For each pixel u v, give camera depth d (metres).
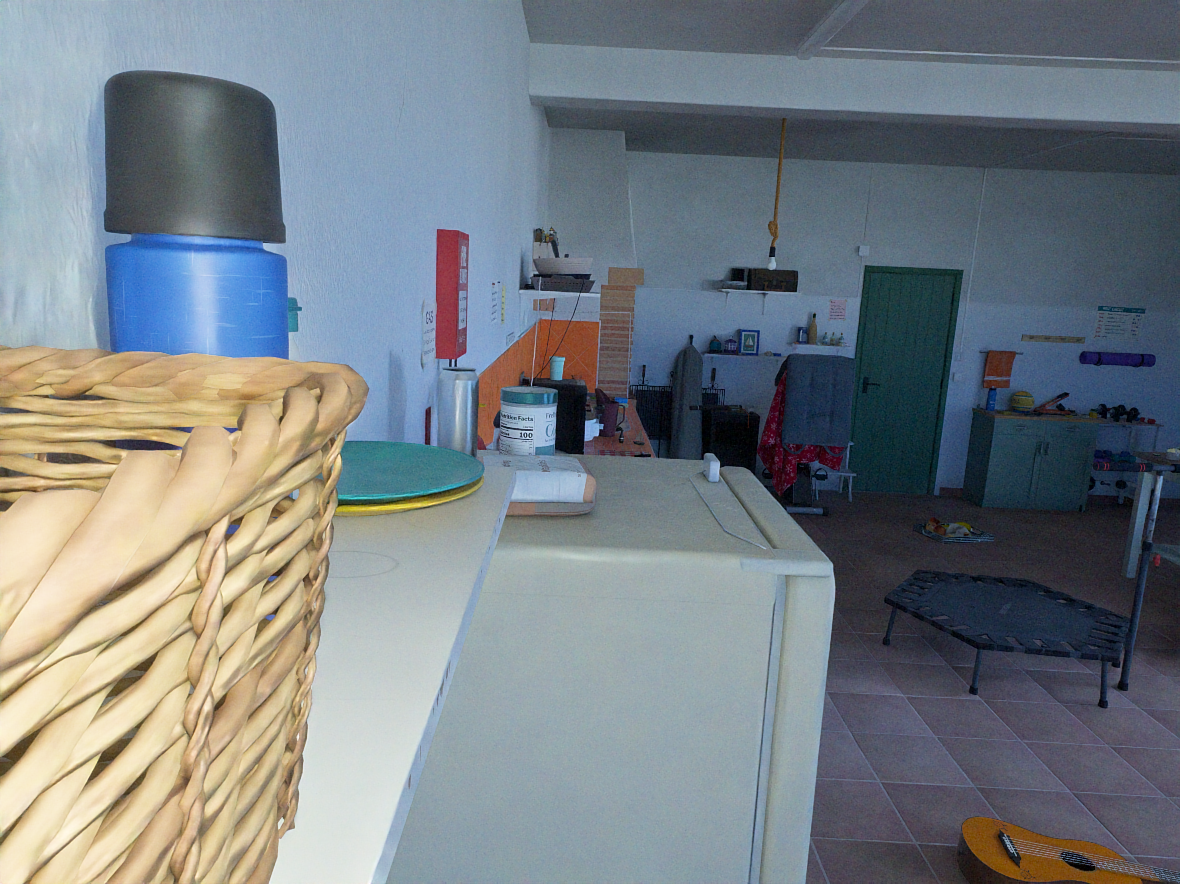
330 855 0.281
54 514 0.116
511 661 1.061
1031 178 7.523
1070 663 4.442
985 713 3.856
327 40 0.996
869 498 7.794
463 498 0.734
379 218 1.283
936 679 4.170
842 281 7.686
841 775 3.299
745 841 1.107
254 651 0.232
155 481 0.141
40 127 0.485
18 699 0.120
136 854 0.169
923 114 4.288
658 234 7.609
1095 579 5.821
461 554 0.587
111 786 0.152
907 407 7.901
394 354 1.430
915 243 7.625
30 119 0.477
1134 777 3.407
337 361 1.094
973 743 3.591
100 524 0.125
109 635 0.143
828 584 1.049
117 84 0.356
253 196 0.376
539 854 1.110
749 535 1.126
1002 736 3.662
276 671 0.246
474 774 1.089
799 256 7.645
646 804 1.097
